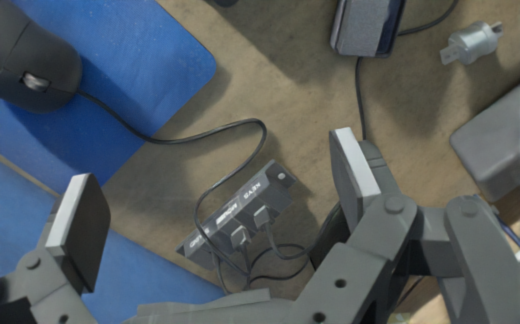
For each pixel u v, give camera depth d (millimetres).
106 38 281
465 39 327
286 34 316
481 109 403
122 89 304
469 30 331
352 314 79
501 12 347
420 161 420
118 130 321
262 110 346
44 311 88
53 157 318
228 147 358
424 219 109
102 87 299
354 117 372
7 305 104
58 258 116
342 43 303
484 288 83
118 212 367
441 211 110
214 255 378
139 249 388
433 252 105
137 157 342
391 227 102
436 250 104
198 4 288
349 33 299
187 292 398
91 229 136
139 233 385
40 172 322
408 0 322
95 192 145
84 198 135
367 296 82
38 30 245
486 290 82
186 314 91
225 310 91
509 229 417
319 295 84
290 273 464
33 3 253
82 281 124
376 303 90
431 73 366
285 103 348
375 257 89
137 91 308
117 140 325
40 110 270
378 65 349
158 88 311
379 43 321
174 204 376
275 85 337
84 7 265
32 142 307
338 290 84
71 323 85
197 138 342
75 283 120
